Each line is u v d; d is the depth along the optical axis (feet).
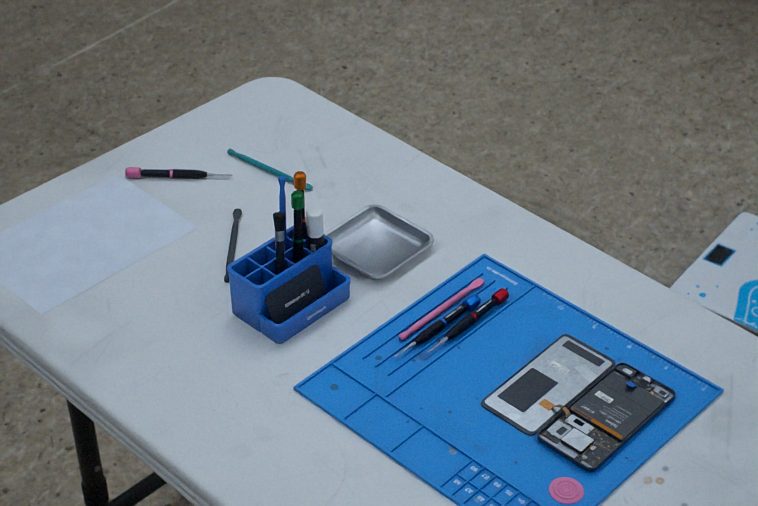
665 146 10.034
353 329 5.527
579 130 10.197
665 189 9.641
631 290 5.703
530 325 5.530
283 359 5.398
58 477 7.660
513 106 10.444
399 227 6.000
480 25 11.352
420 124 10.268
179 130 6.598
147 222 6.055
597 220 9.380
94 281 5.755
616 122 10.272
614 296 5.675
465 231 6.005
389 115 10.360
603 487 4.889
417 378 5.303
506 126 10.242
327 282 5.671
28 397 8.128
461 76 10.767
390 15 11.481
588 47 11.079
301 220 5.477
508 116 10.342
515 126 10.242
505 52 11.032
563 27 11.317
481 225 6.036
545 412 5.156
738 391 5.261
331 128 6.610
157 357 5.411
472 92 10.594
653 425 5.115
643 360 5.376
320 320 5.569
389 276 5.776
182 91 10.612
